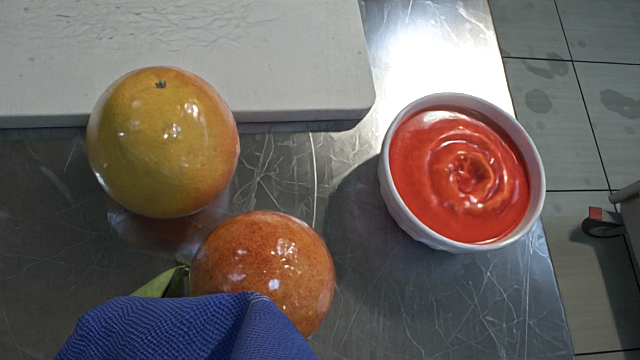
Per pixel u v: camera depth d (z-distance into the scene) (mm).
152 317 223
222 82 335
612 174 1487
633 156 1527
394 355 313
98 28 329
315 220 332
